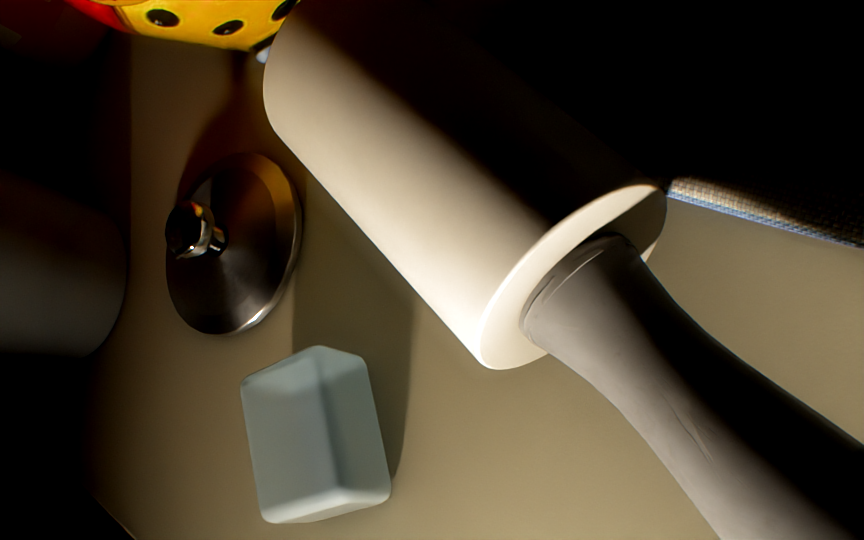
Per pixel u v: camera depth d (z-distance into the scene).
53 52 0.317
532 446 0.187
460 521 0.198
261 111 0.258
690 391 0.133
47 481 0.574
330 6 0.175
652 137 0.162
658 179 0.165
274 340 0.246
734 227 0.161
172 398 0.278
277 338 0.245
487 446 0.195
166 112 0.292
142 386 0.290
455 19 0.210
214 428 0.262
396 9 0.170
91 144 0.325
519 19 0.197
